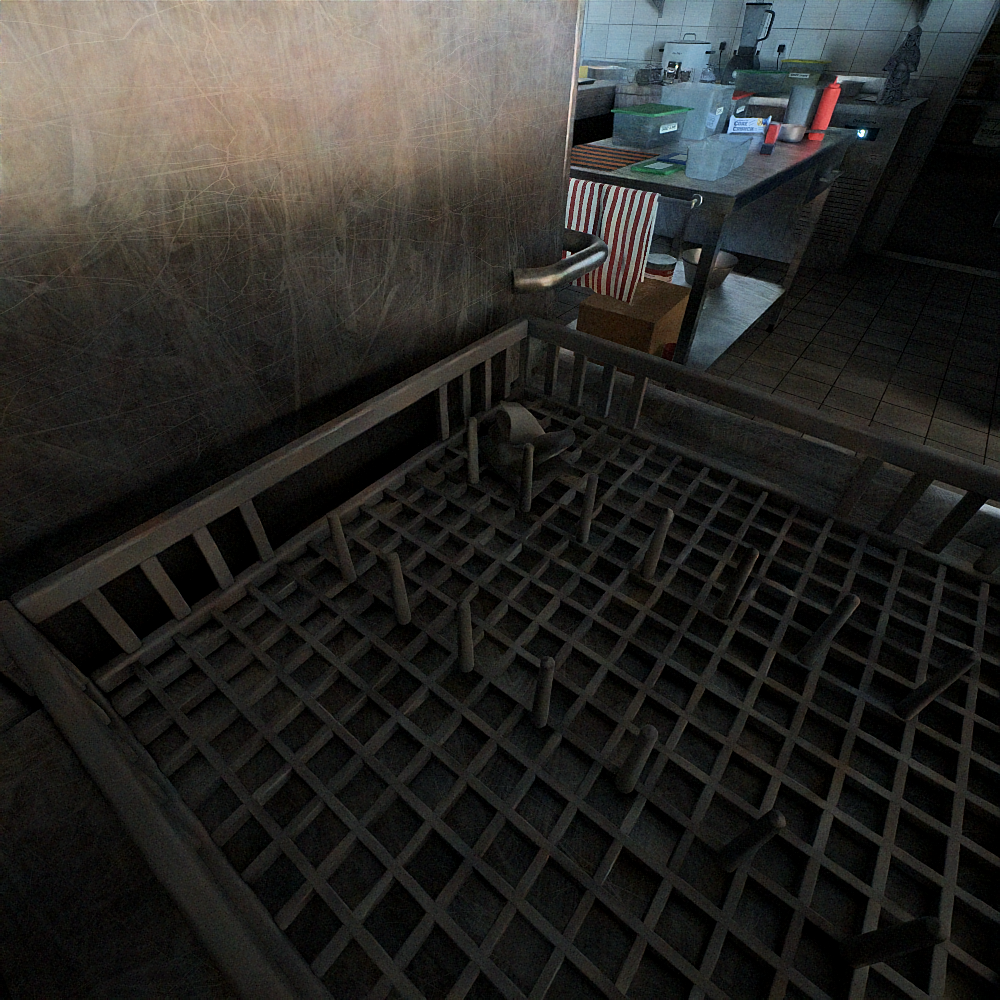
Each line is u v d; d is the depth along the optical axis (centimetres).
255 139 30.0
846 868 28.2
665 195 145.9
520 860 28.3
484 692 34.6
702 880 27.7
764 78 324.5
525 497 45.2
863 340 276.9
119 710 32.9
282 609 39.9
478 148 43.5
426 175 40.6
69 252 25.7
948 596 41.1
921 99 314.8
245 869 26.8
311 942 25.7
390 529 44.9
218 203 30.0
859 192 313.3
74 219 25.3
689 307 160.3
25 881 27.3
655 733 25.1
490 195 47.0
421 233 42.7
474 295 51.3
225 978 17.4
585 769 31.7
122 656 35.1
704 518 46.2
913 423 220.0
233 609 39.9
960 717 33.5
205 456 36.1
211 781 29.8
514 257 53.7
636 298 198.4
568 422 56.7
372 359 44.4
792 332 282.8
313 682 34.3
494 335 52.4
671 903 27.0
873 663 35.9
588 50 421.5
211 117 27.9
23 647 26.1
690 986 24.0
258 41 28.1
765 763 30.9
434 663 36.8
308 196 33.9
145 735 31.8
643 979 24.8
